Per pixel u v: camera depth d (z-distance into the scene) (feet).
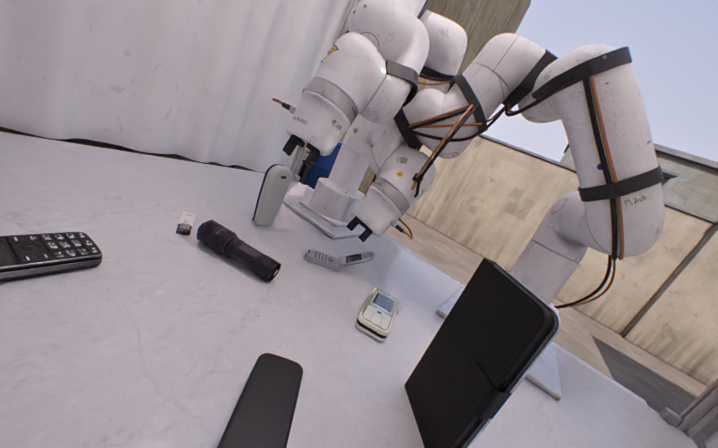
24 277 0.789
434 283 2.079
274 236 1.687
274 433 0.663
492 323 0.765
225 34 2.072
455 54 1.700
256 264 1.221
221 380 0.770
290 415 0.717
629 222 1.134
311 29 2.534
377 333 1.189
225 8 2.014
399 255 2.320
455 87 1.468
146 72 1.851
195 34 1.958
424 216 18.835
